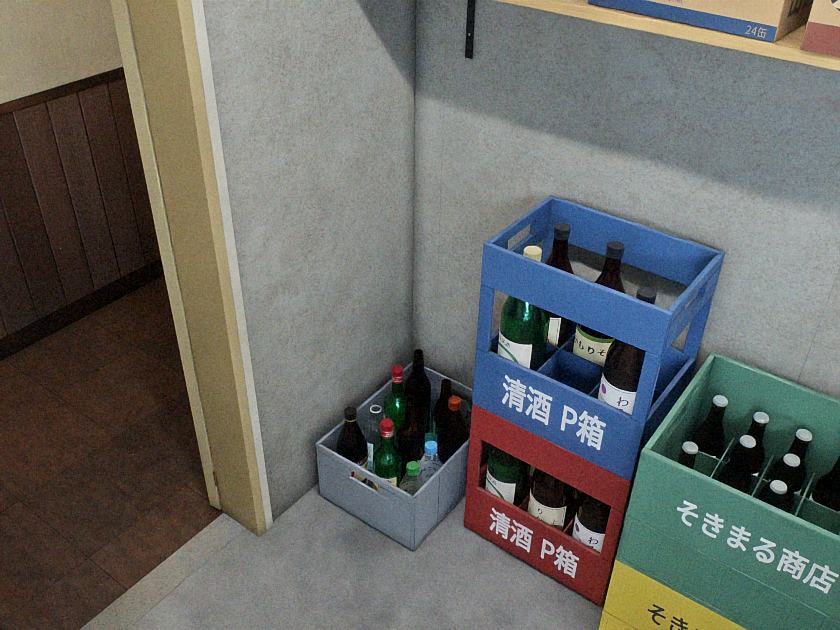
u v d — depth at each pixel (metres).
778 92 1.441
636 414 1.579
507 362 1.730
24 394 2.508
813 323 1.599
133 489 2.202
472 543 2.073
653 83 1.571
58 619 1.878
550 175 1.812
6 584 1.952
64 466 2.266
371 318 2.146
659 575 1.602
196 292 1.701
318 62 1.637
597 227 1.744
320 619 1.889
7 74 2.322
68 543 2.053
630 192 1.711
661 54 1.536
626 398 1.609
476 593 1.952
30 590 1.940
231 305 1.678
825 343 1.603
